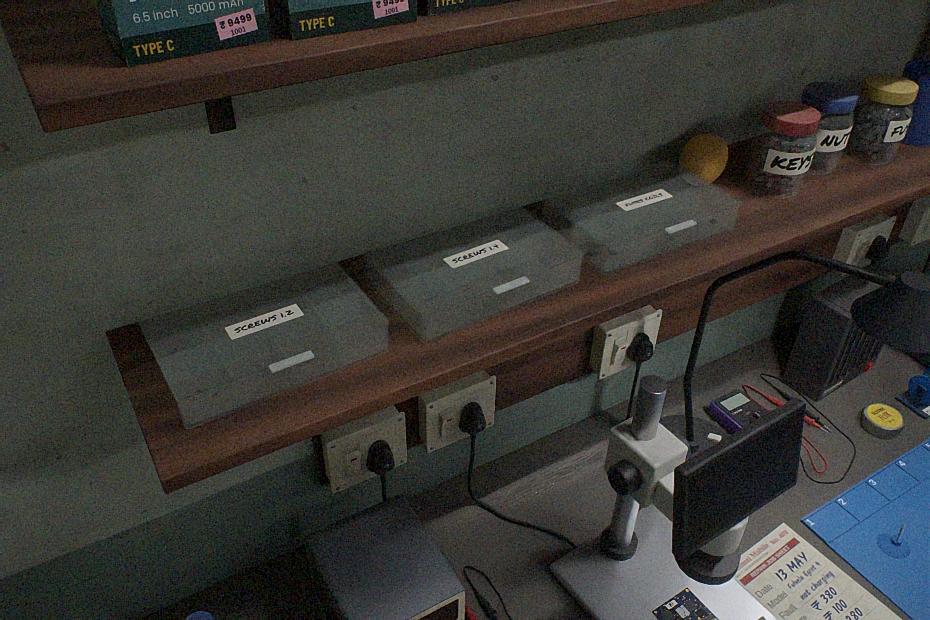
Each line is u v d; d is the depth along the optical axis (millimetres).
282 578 1092
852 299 1302
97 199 716
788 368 1402
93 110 461
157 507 955
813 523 1176
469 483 1169
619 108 992
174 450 666
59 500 875
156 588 1030
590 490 1222
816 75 1163
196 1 489
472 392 1078
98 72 482
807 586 1096
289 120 771
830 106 1009
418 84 824
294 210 829
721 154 1005
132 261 766
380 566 928
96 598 984
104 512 917
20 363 763
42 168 677
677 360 1401
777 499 1214
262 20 519
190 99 487
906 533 1165
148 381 731
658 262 899
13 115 644
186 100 486
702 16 980
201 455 662
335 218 861
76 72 481
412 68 810
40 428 813
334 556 938
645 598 1058
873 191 1036
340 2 531
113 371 821
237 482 1002
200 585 1071
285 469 1034
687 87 1035
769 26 1053
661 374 1399
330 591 907
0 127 643
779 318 1513
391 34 543
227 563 1075
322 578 928
